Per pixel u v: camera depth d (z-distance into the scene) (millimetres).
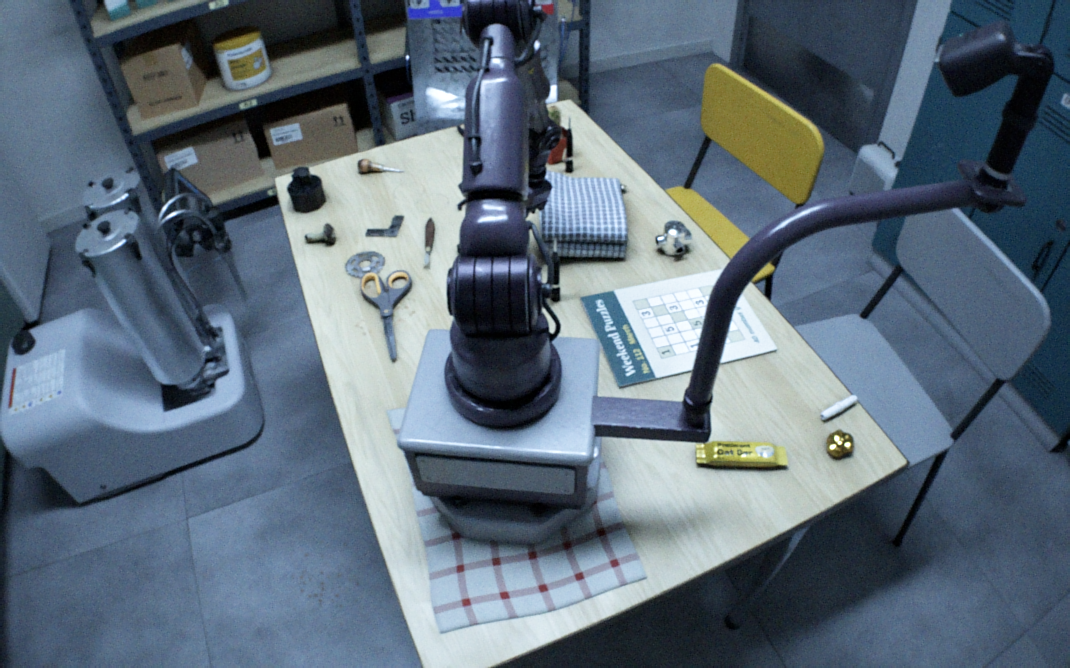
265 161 2573
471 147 624
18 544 1605
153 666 1399
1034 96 476
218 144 2327
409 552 822
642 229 1214
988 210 569
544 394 721
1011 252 1605
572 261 1163
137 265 1357
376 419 959
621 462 896
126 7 1855
